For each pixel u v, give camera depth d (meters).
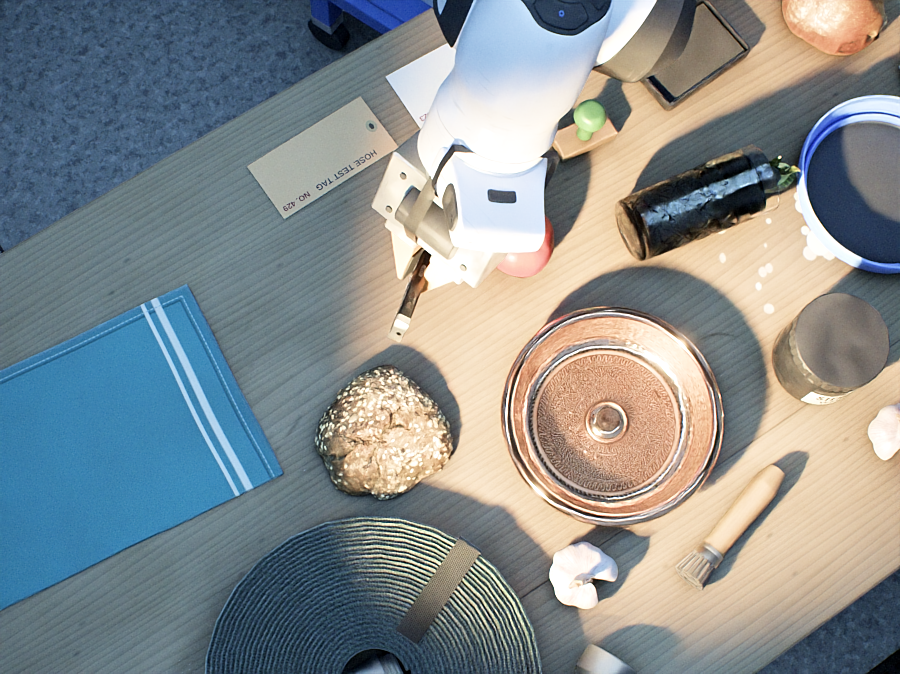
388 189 0.960
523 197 0.874
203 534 1.113
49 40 2.097
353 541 1.074
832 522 1.141
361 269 1.181
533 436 1.147
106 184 2.037
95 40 2.100
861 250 1.204
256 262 1.178
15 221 2.015
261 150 1.206
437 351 1.164
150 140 2.059
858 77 1.254
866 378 1.094
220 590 1.102
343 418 1.108
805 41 1.262
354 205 1.196
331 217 1.192
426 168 0.896
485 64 0.802
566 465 1.141
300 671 1.046
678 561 1.126
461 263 0.964
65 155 2.047
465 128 0.849
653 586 1.119
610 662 1.054
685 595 1.119
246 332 1.161
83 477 1.118
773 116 1.239
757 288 1.193
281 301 1.169
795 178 1.223
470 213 0.857
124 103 2.074
